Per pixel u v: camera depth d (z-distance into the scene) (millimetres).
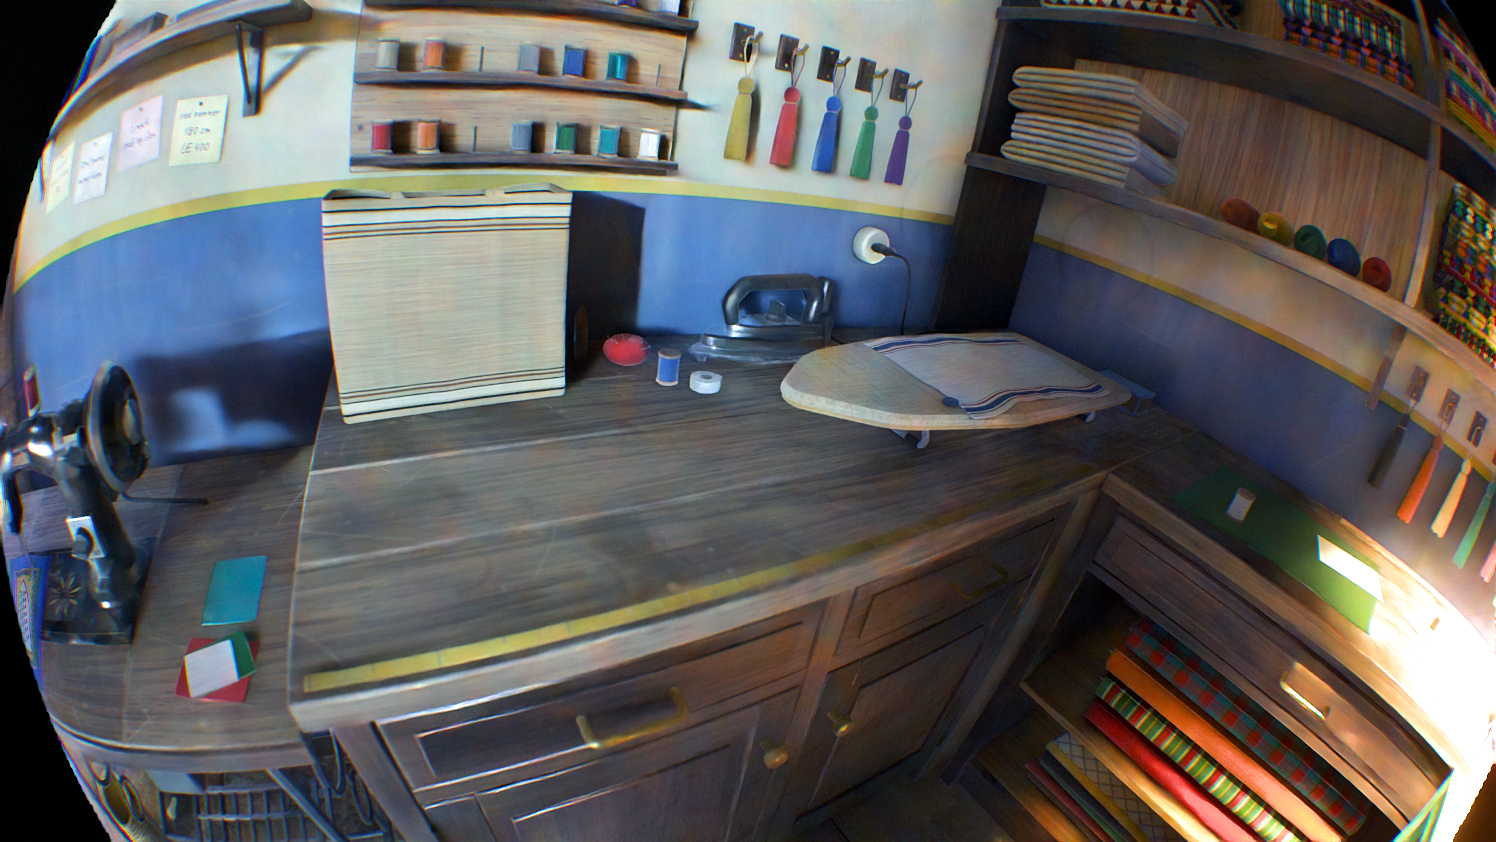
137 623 333
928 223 1205
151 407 545
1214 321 1028
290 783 427
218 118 458
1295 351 887
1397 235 647
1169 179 994
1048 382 905
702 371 844
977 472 745
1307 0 506
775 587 498
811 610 576
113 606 323
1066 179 970
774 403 826
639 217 876
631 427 700
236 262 565
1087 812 972
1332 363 822
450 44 592
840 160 1017
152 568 399
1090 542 869
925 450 782
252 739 313
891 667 780
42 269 287
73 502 276
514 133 672
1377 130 604
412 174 663
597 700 464
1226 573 661
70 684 193
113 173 366
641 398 772
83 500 290
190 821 584
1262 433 965
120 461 325
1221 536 693
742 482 636
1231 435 1025
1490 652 411
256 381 647
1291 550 682
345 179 612
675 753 580
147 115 370
